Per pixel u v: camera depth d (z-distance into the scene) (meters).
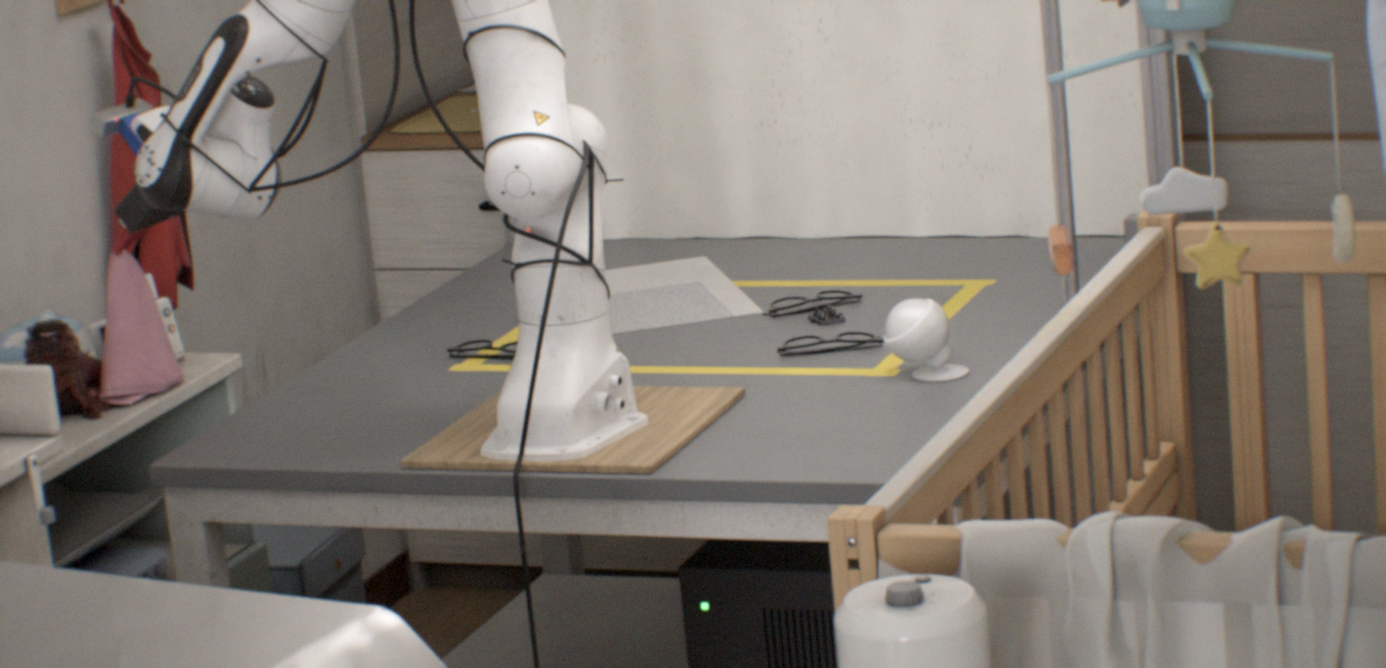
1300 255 4.128
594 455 4.001
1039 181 4.873
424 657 2.905
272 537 5.250
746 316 4.613
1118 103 4.804
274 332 5.547
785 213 5.036
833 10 4.925
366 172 5.773
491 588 5.967
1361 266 4.102
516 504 3.967
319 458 4.139
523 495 3.996
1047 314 4.471
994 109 4.877
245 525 4.598
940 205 4.951
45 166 4.901
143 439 4.622
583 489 3.965
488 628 5.053
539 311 4.057
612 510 3.970
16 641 2.927
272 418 4.338
